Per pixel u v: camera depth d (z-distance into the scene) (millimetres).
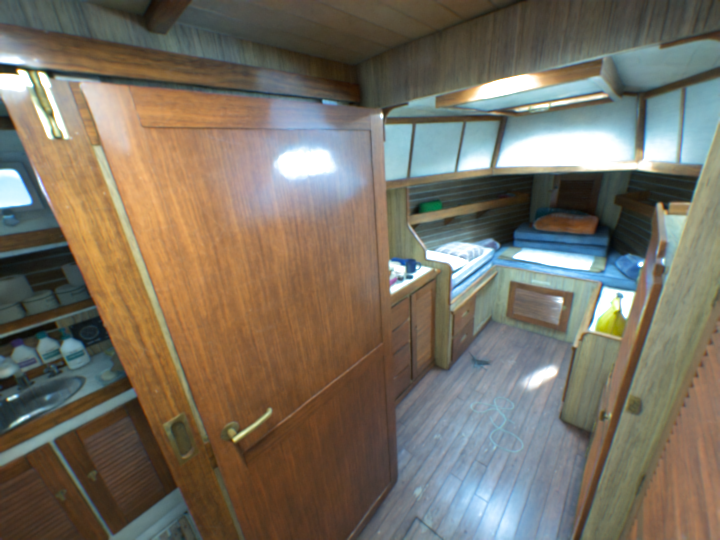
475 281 2453
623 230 2749
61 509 1146
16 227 1063
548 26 612
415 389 2184
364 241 997
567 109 1977
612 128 1859
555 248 2755
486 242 2905
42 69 455
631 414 733
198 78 605
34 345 1440
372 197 985
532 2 617
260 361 776
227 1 544
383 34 752
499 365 2350
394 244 2309
